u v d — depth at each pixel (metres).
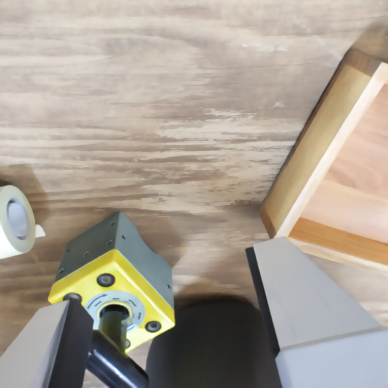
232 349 0.356
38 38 0.291
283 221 0.325
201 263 0.404
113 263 0.304
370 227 0.386
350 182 0.360
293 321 0.066
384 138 0.342
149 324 0.339
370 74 0.276
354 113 0.283
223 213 0.377
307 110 0.334
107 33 0.293
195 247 0.394
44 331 0.086
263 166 0.356
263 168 0.357
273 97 0.326
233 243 0.396
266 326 0.072
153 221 0.374
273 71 0.316
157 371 0.375
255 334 0.376
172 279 0.411
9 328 0.421
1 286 0.394
